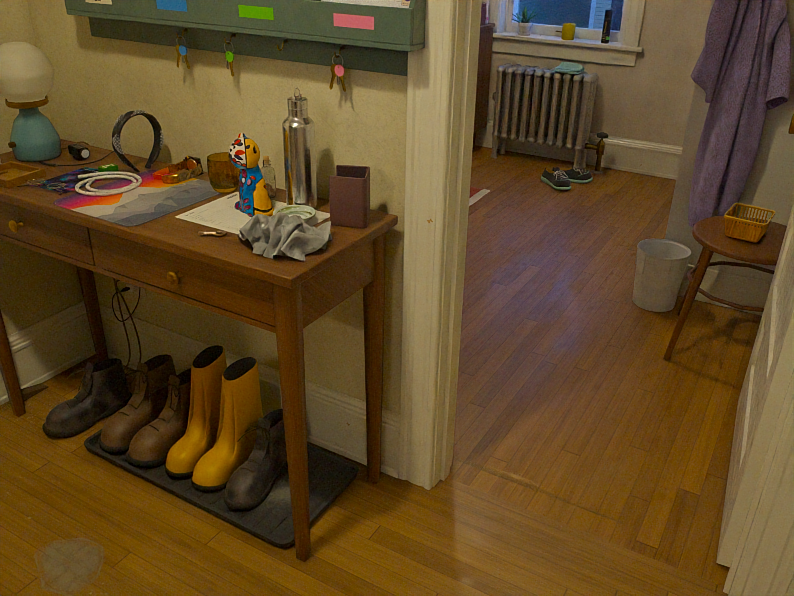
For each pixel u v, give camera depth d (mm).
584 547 1848
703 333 2843
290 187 1668
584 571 1778
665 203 4183
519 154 5012
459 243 1731
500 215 3950
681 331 2853
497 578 1754
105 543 1824
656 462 2149
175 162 2049
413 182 1657
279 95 1771
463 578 1752
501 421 2312
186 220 1639
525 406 2387
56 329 2446
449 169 1612
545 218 3925
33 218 1788
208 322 2256
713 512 1967
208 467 1974
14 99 1930
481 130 5135
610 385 2506
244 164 1620
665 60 4363
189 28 1816
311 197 1685
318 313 1560
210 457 1999
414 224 1702
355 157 1729
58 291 2440
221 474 1983
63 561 1770
